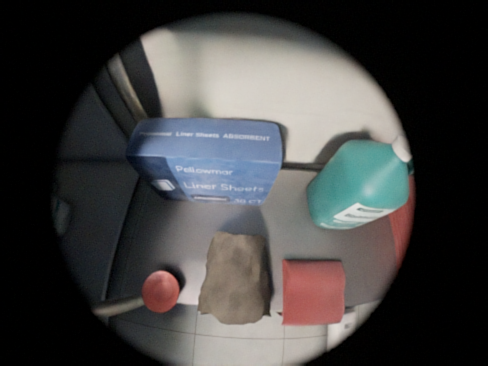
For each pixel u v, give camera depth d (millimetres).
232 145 273
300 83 354
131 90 308
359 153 272
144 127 293
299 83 354
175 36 274
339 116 422
